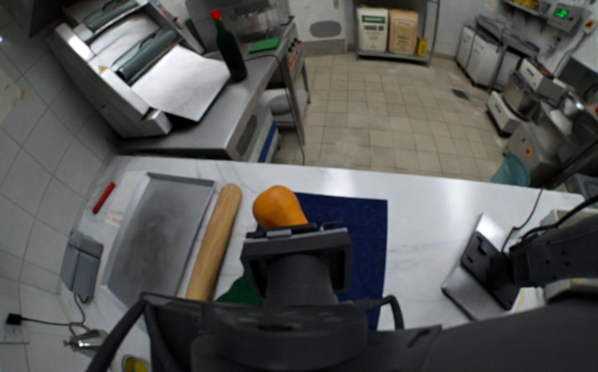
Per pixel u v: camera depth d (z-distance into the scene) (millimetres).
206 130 589
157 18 571
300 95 1808
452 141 1340
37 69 241
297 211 259
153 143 640
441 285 236
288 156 1623
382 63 2172
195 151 571
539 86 561
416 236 296
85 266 342
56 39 222
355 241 317
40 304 204
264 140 1287
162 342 59
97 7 325
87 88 445
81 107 520
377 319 237
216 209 363
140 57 512
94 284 355
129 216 463
